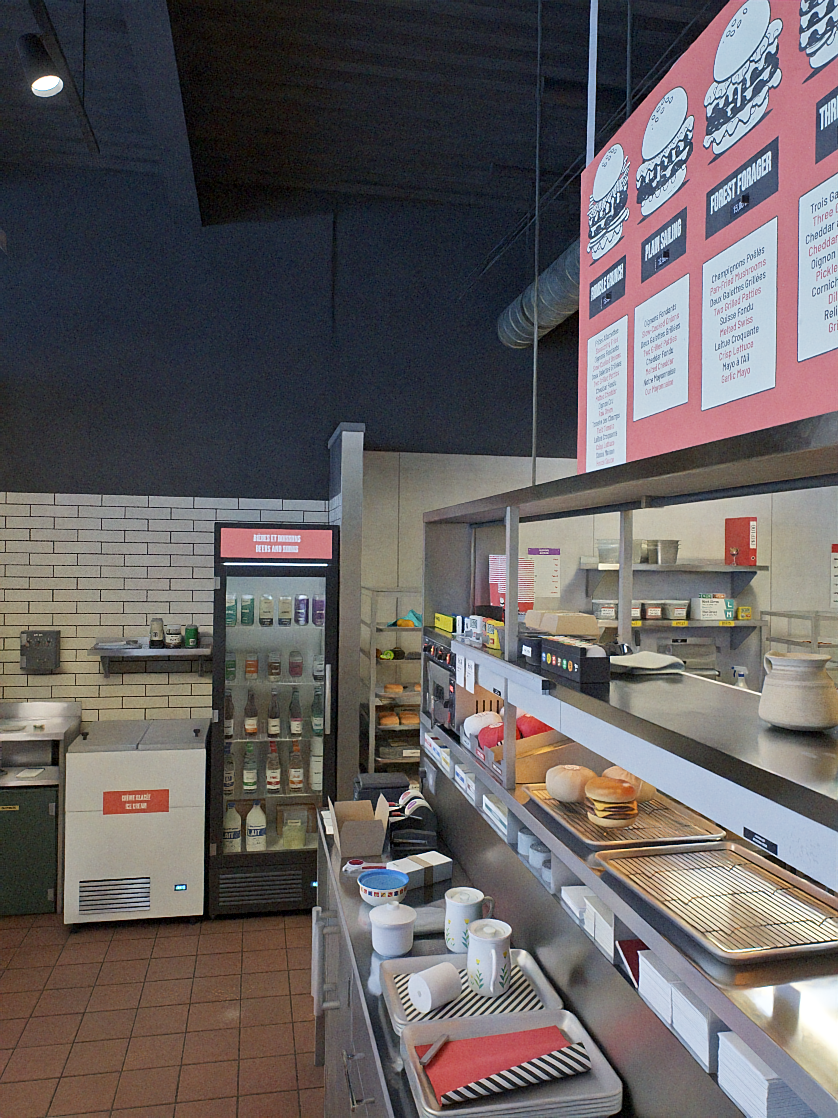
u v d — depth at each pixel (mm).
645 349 1312
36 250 4391
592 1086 1329
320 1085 2760
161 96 3258
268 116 3951
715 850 1517
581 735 1521
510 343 4790
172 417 4524
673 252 1228
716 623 4837
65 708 4405
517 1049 1422
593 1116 1271
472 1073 1346
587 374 1540
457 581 2945
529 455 4914
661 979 1219
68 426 4422
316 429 4674
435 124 3969
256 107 3815
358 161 4356
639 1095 1264
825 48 904
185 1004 3251
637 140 1350
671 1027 1184
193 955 3646
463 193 4668
